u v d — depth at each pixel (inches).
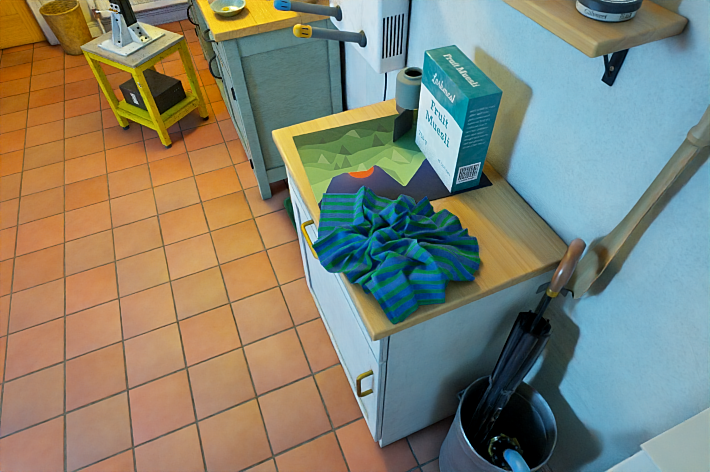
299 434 55.68
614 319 32.86
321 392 59.00
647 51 24.19
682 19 21.66
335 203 38.19
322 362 61.71
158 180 86.54
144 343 64.27
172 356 62.86
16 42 122.23
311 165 41.55
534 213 37.09
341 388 59.28
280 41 62.60
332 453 54.17
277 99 69.24
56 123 99.55
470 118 33.05
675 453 24.21
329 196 38.80
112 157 91.40
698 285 25.75
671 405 30.41
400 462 53.32
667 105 24.10
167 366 61.92
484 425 43.83
